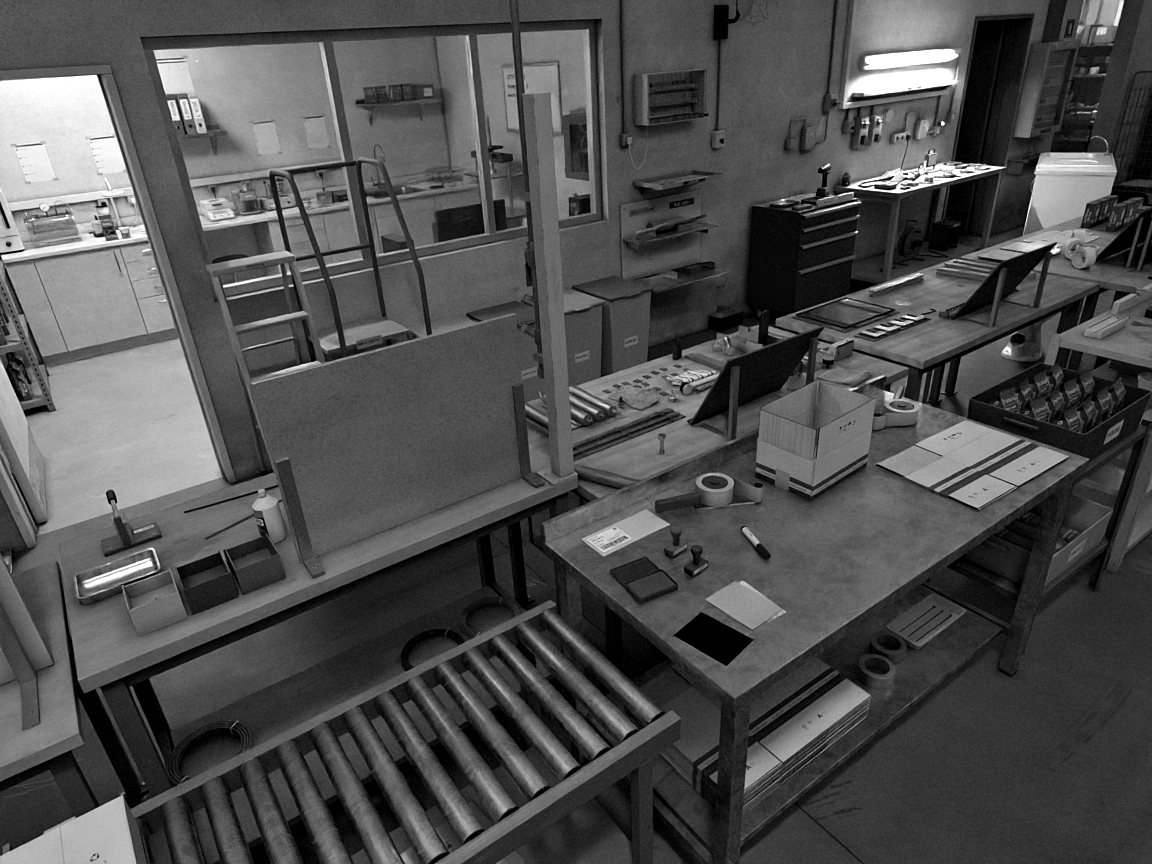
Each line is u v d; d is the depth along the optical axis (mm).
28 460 3998
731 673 1544
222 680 2796
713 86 5151
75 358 6208
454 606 2818
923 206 7092
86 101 6141
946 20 6339
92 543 2041
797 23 5392
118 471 4365
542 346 2036
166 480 4230
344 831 2210
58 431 4930
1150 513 3209
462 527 2024
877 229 6800
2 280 4830
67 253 5875
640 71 4771
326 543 1920
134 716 1690
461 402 2008
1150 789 2172
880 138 6212
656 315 5589
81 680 1576
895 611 2647
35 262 5777
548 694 1655
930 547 1879
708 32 4970
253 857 2154
